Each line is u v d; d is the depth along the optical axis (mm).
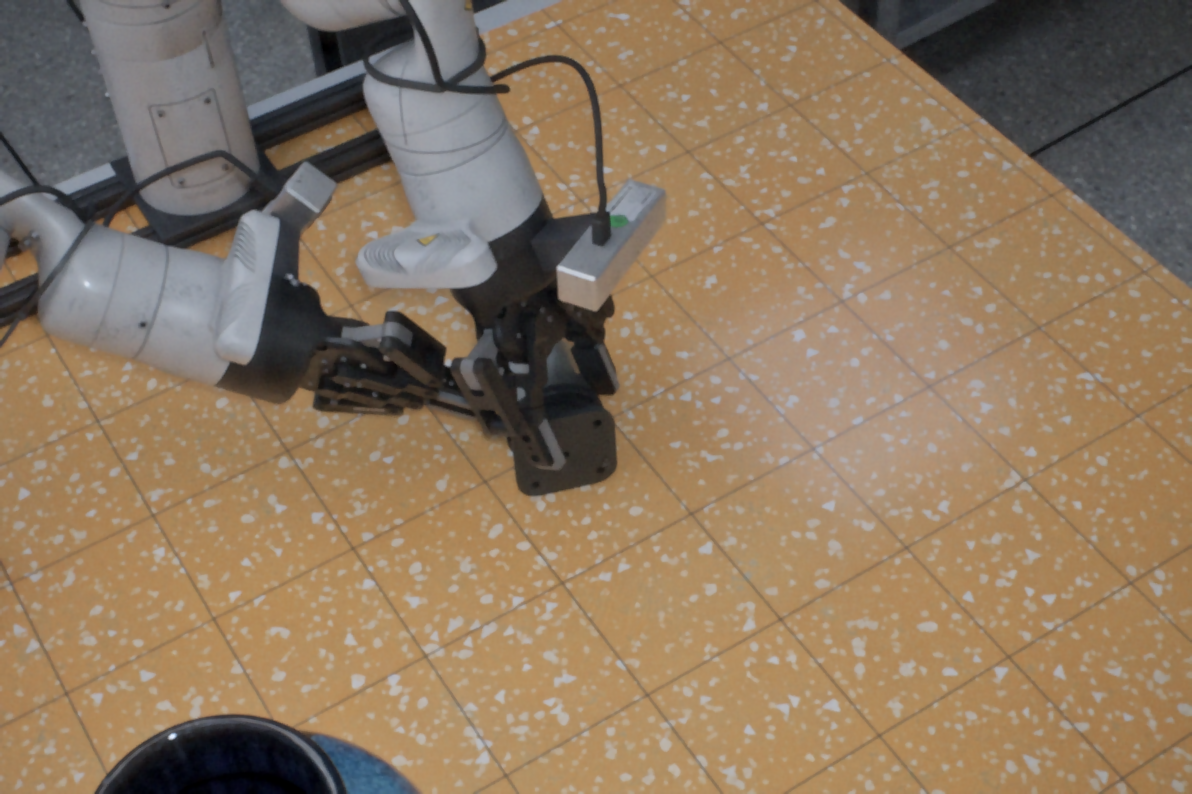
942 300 1270
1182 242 2503
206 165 1293
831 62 1450
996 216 1324
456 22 972
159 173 1105
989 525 1139
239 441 1211
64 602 1130
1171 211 2545
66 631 1115
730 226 1329
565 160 1385
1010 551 1125
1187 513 1138
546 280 1058
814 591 1111
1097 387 1211
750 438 1194
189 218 1321
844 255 1304
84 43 2908
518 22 1502
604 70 1456
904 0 2501
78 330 1020
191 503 1178
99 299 1011
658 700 1064
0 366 1266
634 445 1194
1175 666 1065
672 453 1189
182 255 1045
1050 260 1292
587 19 1501
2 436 1223
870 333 1252
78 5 2977
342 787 729
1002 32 2827
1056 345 1237
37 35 2927
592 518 1156
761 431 1198
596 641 1094
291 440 1210
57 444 1216
